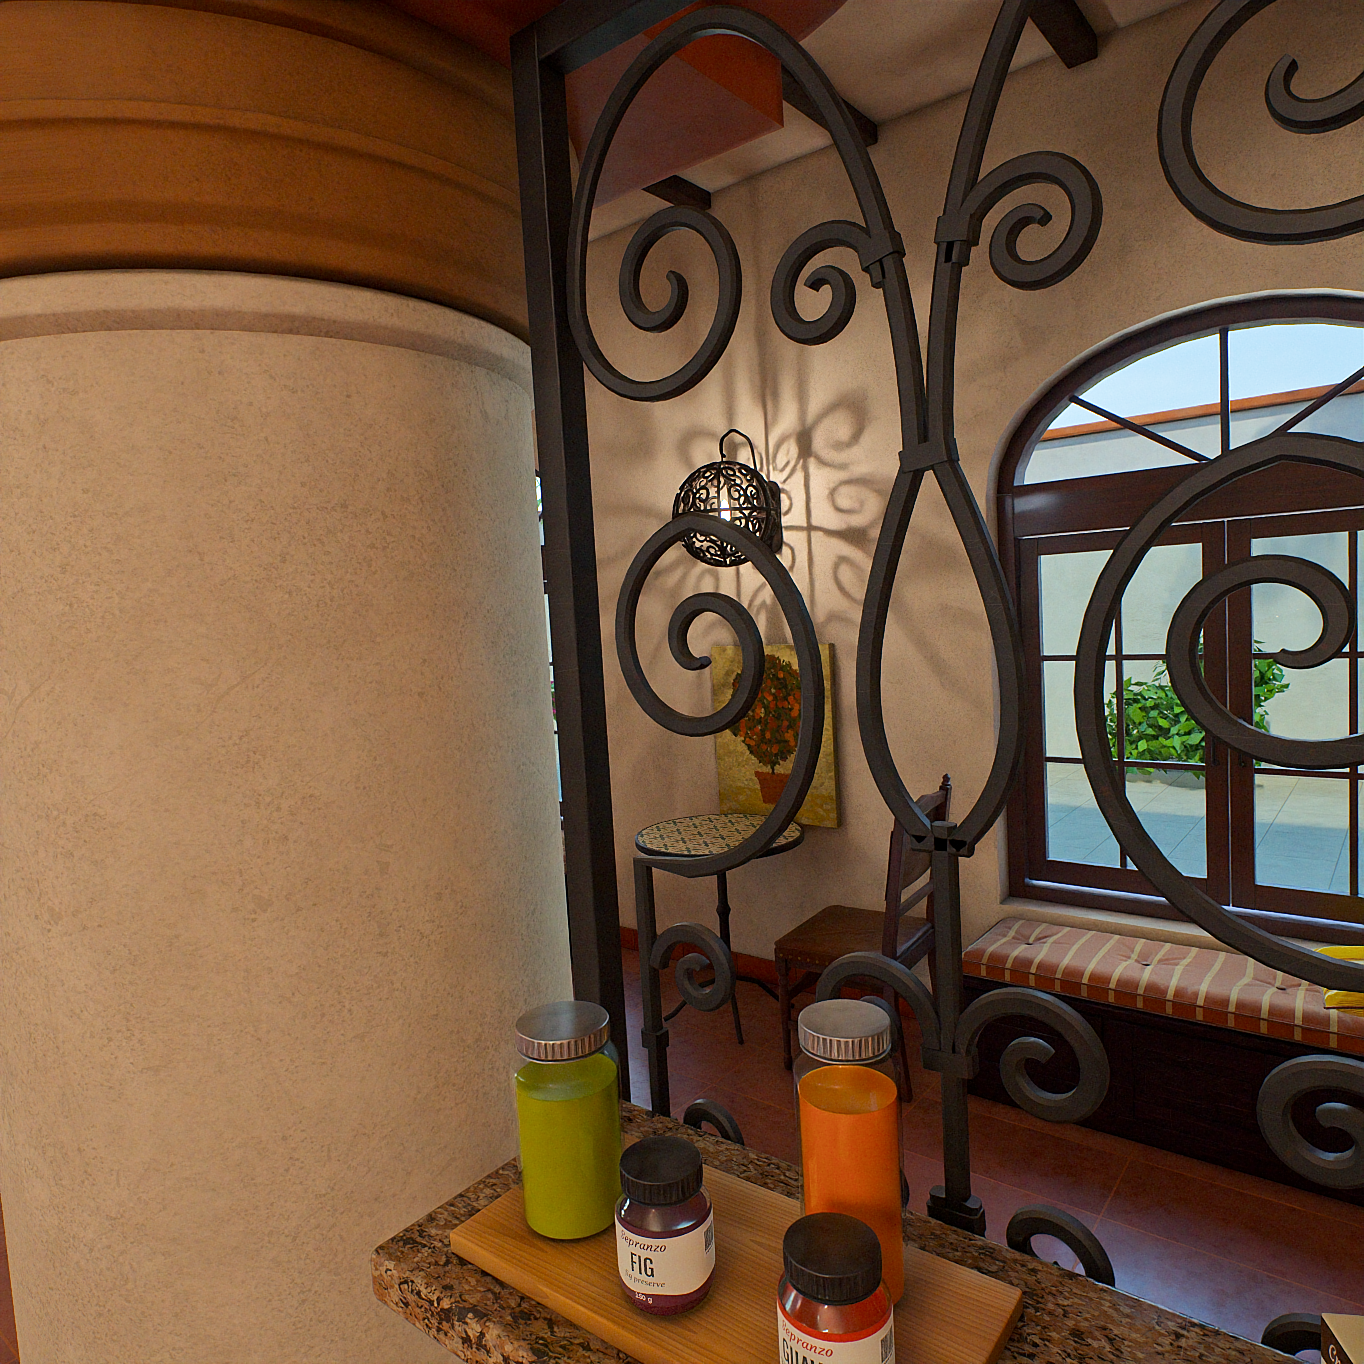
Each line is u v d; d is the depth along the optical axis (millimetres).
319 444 973
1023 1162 2674
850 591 3620
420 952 1050
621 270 911
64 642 938
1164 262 2851
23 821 972
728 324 843
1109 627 670
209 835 953
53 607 937
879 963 808
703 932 930
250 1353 993
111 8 827
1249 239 596
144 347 915
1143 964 2854
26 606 944
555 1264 721
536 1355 655
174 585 933
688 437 4032
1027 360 3128
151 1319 988
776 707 3840
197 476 931
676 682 4205
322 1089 999
